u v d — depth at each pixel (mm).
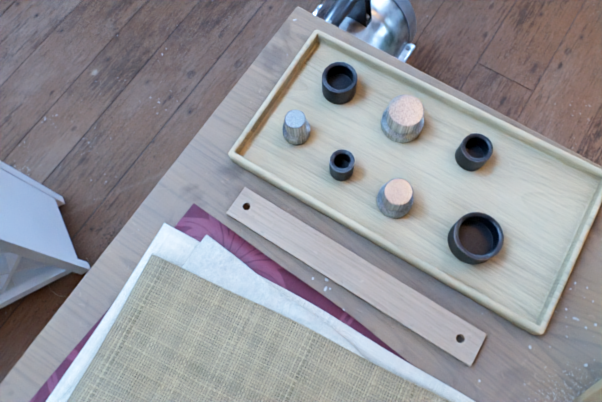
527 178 454
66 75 1402
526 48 1383
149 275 432
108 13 1467
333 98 475
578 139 1289
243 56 1404
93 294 438
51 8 1480
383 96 486
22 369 420
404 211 436
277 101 488
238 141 462
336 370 401
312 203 442
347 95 470
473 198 450
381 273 428
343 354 405
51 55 1425
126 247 451
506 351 412
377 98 486
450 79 1359
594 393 373
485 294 422
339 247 437
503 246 435
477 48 1388
